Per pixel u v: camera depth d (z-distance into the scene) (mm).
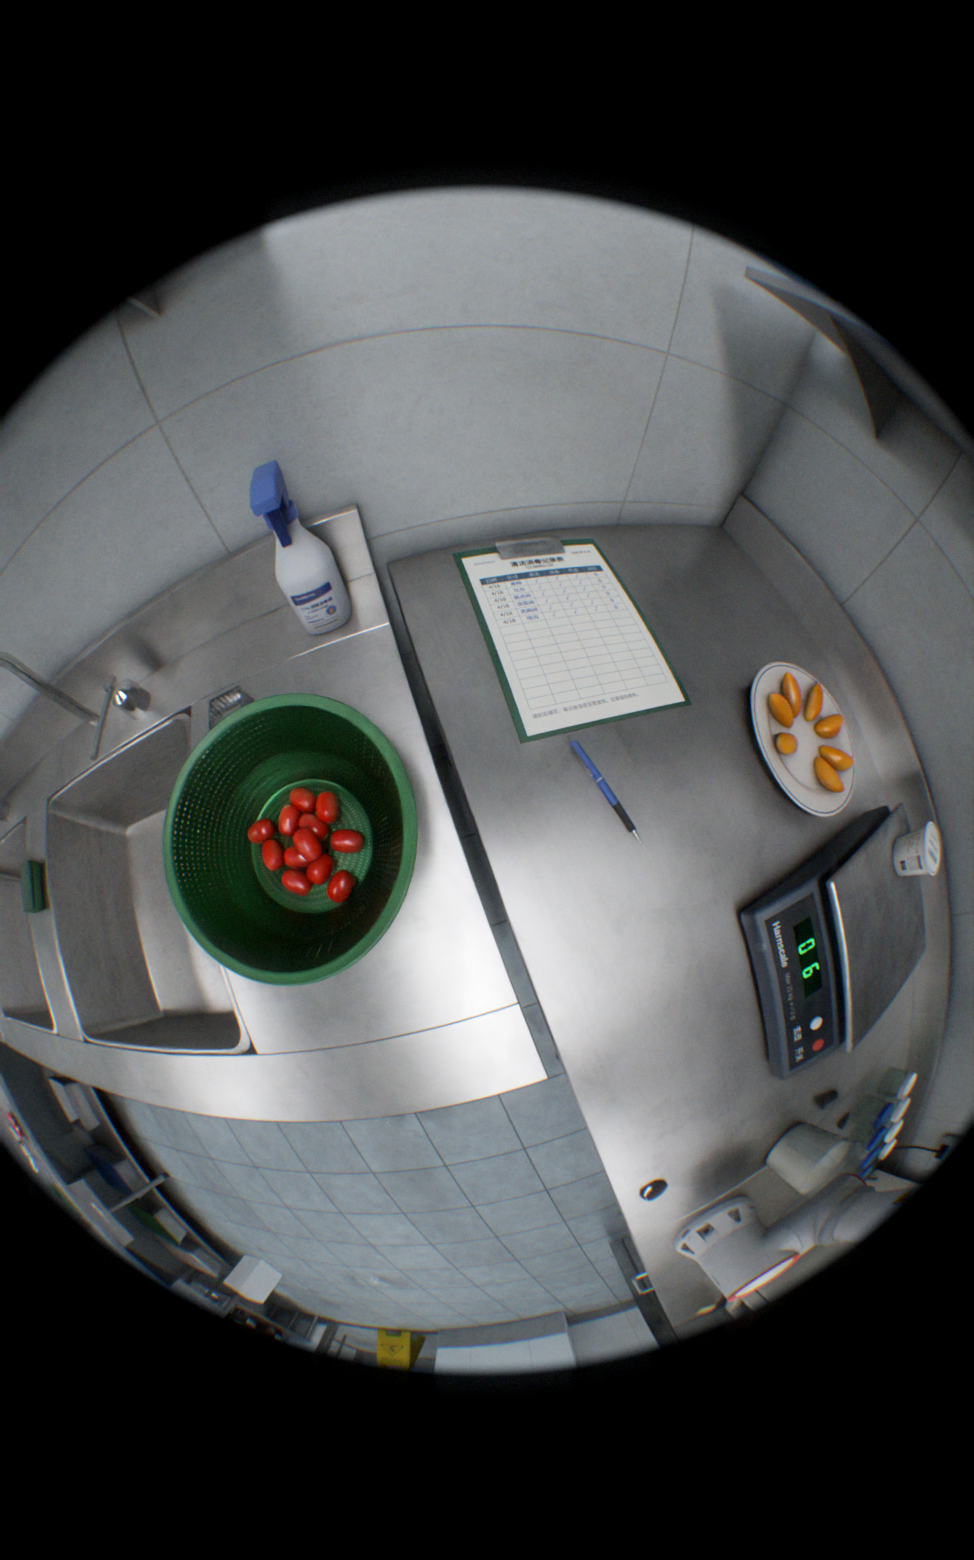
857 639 374
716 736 416
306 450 279
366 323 143
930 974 241
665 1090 293
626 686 428
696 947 344
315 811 383
